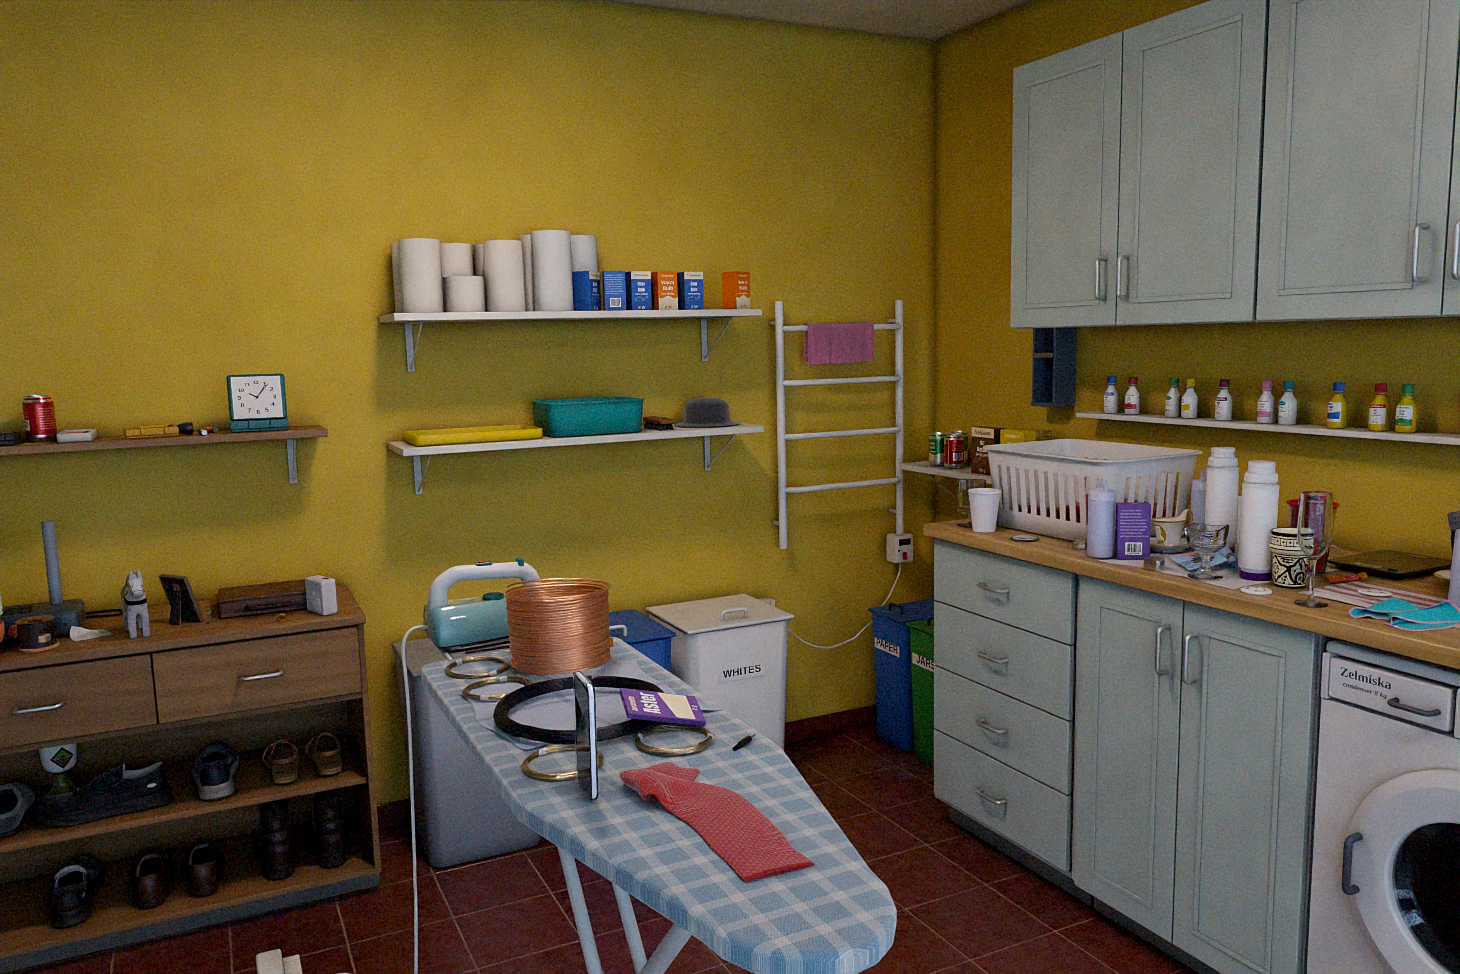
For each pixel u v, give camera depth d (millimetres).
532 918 2714
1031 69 2941
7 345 2697
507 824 3049
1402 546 2456
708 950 2553
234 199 2883
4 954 2483
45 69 2667
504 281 2984
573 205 3291
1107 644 2486
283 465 3011
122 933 2633
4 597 2755
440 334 3160
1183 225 2537
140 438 2704
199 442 2731
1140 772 2428
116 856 2919
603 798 1316
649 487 3507
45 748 2693
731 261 3545
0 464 2719
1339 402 2497
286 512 3029
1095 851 2576
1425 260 2049
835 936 1001
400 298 2998
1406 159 2065
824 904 1058
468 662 1894
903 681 3698
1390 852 1892
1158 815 2391
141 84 2760
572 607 1790
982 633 2889
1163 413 3034
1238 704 2178
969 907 2715
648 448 3490
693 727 1535
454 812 2974
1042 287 2972
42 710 2417
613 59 3294
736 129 3500
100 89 2722
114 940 2627
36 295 2712
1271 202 2328
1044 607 2665
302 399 3014
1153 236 2618
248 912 2758
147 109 2772
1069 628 2593
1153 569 2389
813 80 3602
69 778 2848
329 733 2921
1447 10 1977
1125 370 3145
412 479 3171
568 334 3330
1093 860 2581
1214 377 2872
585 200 3306
